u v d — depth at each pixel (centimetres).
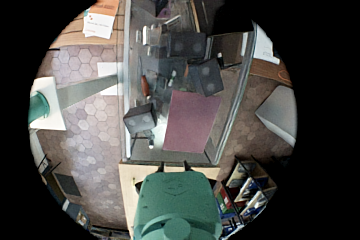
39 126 43.9
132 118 37.3
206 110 47.1
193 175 17.6
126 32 36.3
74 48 113.5
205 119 48.8
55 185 195.9
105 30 72.2
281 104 121.2
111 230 280.6
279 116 117.3
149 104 43.5
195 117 48.3
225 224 308.3
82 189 209.7
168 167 60.1
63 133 156.6
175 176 17.7
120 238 263.7
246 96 143.6
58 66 119.7
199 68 31.8
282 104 119.9
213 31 33.2
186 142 53.3
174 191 14.4
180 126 49.7
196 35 28.3
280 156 195.4
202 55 30.4
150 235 8.2
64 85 53.9
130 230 93.7
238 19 31.3
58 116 42.5
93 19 68.2
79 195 218.4
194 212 10.8
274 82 136.4
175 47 29.6
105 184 202.8
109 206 235.1
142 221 10.4
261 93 142.3
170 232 6.6
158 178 17.6
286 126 104.6
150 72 52.7
